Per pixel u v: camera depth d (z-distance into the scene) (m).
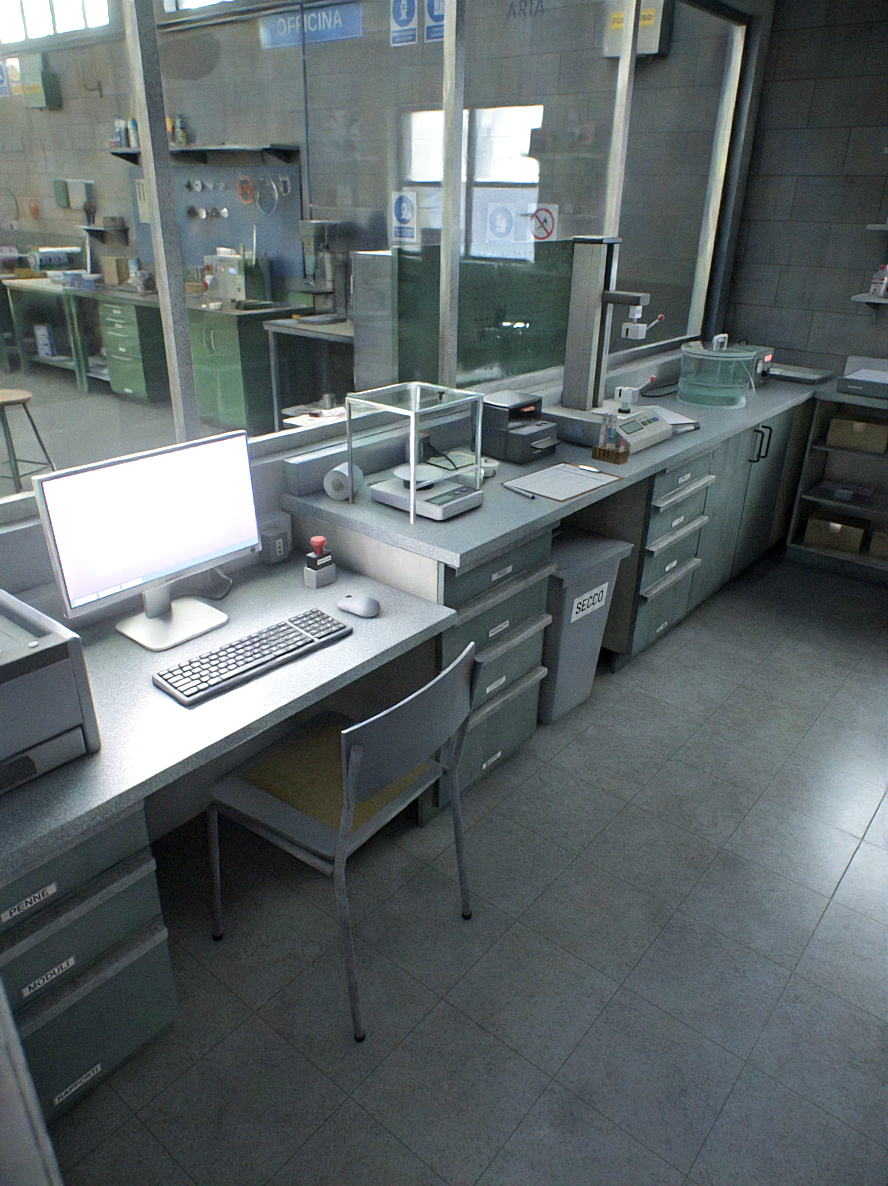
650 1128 1.641
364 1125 1.634
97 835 1.431
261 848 2.320
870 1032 1.843
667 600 3.273
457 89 2.479
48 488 1.582
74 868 1.413
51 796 1.372
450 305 2.739
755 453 3.591
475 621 2.194
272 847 2.325
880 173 3.764
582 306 2.785
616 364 3.748
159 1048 1.771
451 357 2.821
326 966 1.969
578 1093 1.702
